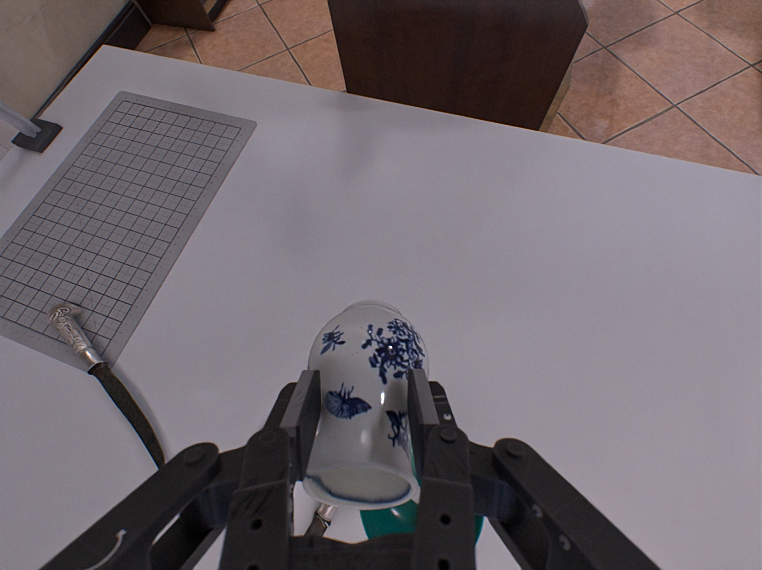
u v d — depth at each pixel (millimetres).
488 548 339
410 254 461
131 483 384
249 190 520
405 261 458
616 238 447
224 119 574
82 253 498
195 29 1892
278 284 460
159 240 496
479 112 689
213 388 416
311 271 463
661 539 331
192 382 420
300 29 1825
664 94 1485
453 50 585
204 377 422
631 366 390
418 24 561
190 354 434
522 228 463
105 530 71
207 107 591
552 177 488
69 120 605
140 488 81
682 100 1468
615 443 363
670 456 355
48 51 1525
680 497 342
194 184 529
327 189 510
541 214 468
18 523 378
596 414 375
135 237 501
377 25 583
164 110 593
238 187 524
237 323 444
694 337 396
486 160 507
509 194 483
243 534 66
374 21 578
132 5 1803
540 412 380
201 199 517
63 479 391
